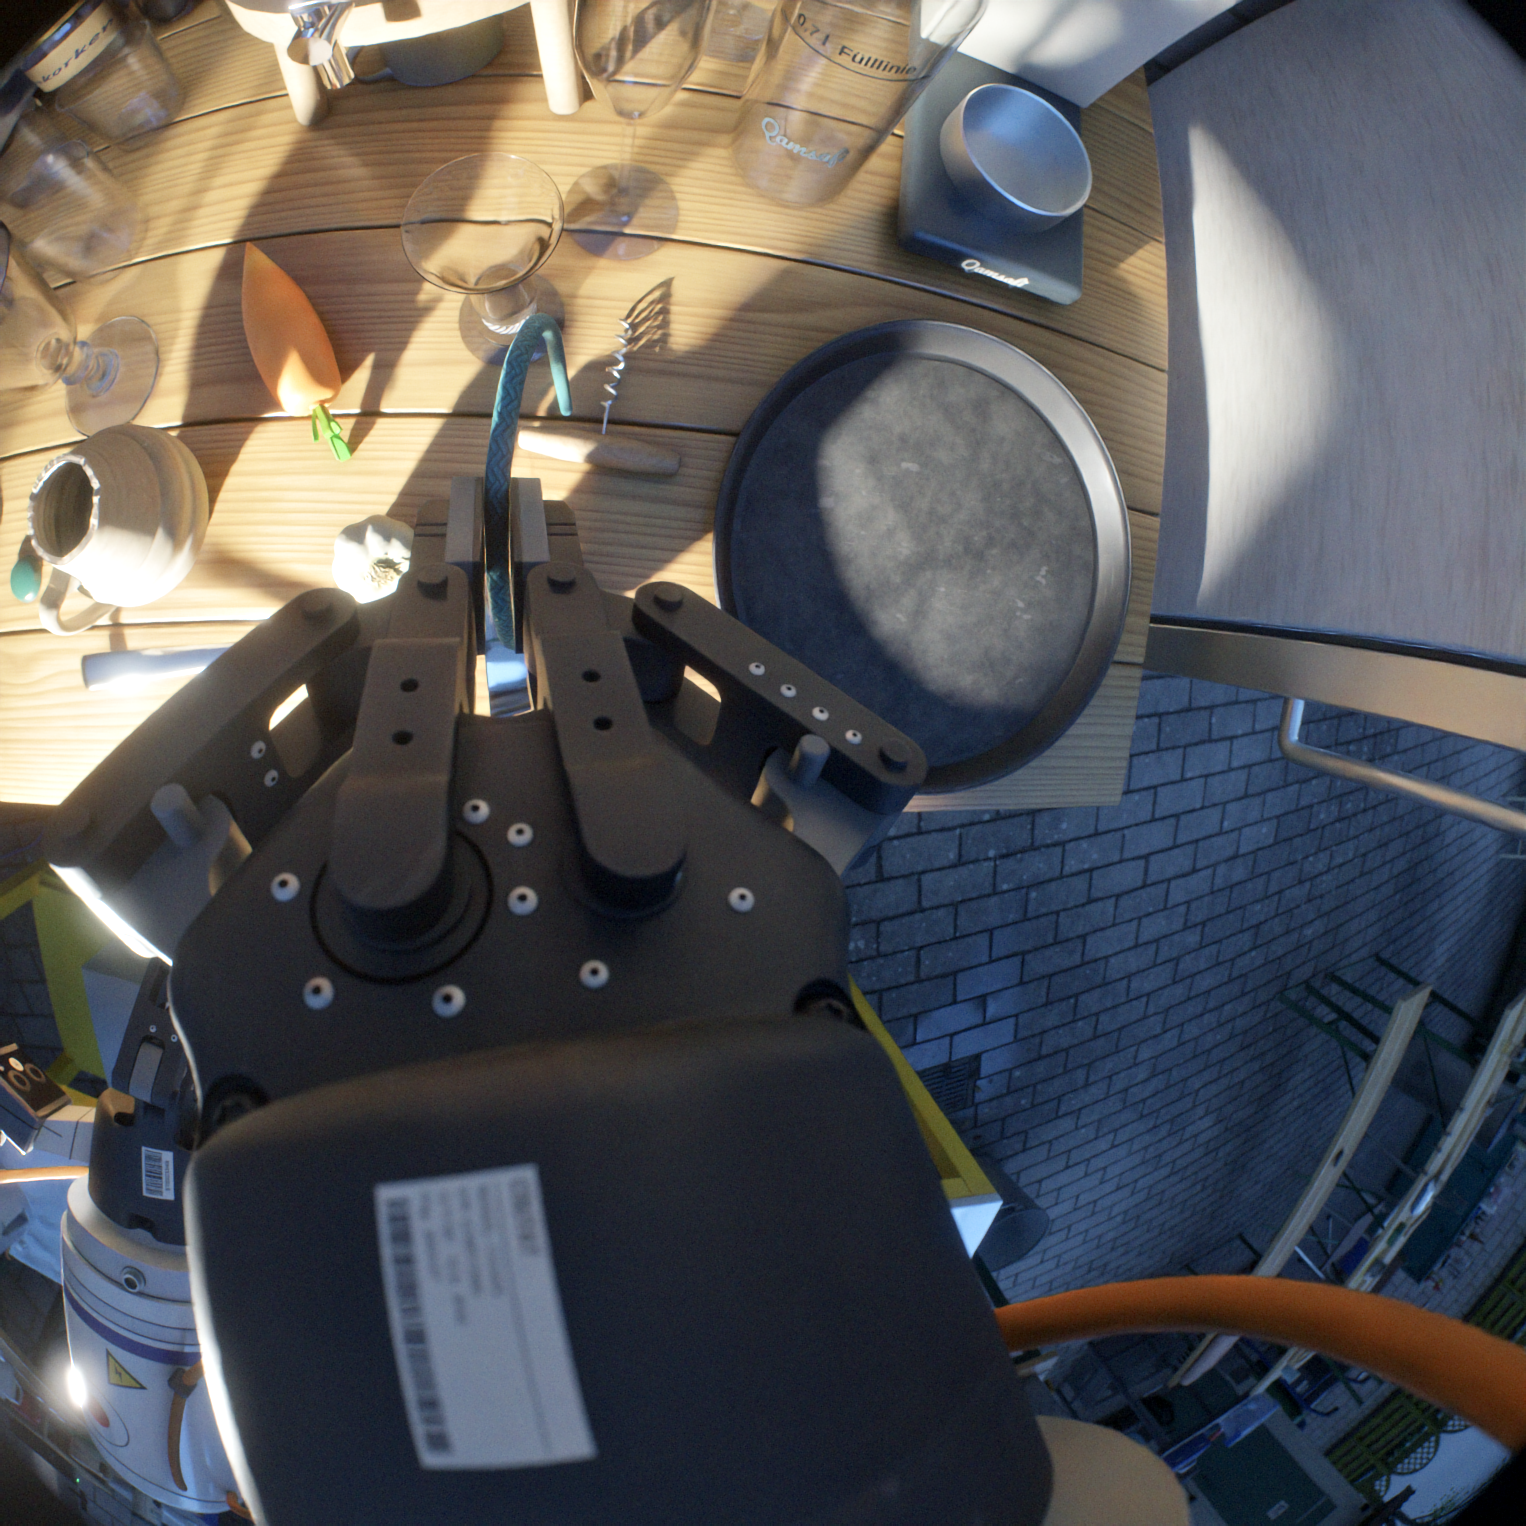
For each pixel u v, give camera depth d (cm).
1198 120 35.7
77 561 19.9
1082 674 43.6
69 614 27.4
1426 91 14.6
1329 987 203.4
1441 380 24.1
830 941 7.6
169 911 6.0
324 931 6.0
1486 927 265.2
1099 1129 179.3
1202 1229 229.3
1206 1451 261.5
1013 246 33.6
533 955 6.5
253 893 6.0
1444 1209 278.8
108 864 5.6
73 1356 10.8
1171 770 150.0
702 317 33.5
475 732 8.3
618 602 11.5
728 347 34.2
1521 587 21.6
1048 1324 5.4
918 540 39.3
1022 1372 95.7
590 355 32.6
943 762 43.3
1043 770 46.1
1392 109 18.4
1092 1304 5.2
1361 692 33.0
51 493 19.7
